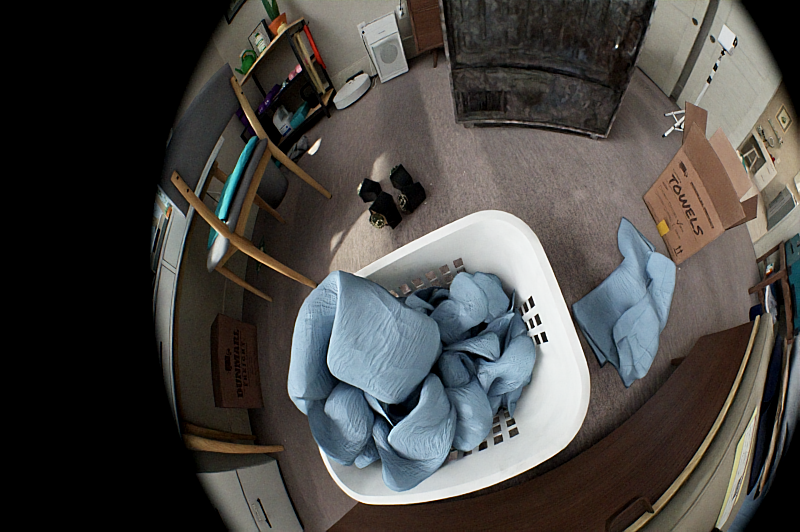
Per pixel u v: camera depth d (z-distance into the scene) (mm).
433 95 925
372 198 697
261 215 795
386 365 254
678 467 124
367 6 636
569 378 309
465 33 441
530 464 240
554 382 359
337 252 657
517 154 755
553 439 258
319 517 300
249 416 386
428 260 384
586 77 539
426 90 951
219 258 196
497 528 213
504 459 263
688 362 343
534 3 335
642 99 998
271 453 355
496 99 687
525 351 381
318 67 796
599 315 544
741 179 285
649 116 922
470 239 390
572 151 763
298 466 376
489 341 379
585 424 470
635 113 910
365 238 668
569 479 278
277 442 390
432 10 675
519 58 516
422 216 682
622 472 212
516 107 689
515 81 589
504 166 736
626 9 248
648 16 227
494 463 261
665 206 570
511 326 434
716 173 268
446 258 404
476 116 743
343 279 259
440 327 375
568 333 298
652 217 666
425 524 240
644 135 839
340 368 226
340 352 222
